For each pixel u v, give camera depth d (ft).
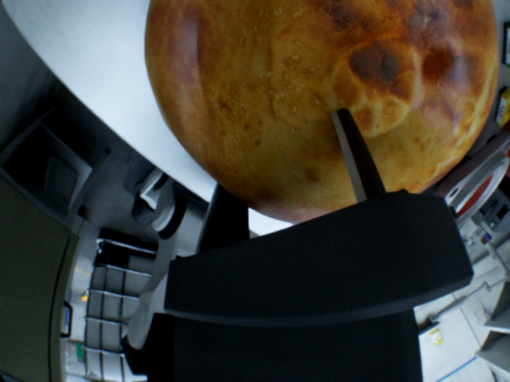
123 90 0.229
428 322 5.037
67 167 1.936
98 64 0.179
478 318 3.327
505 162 0.522
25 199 0.885
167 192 1.724
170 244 1.508
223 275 0.173
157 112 0.281
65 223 1.413
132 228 4.089
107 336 2.178
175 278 0.216
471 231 1.726
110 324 2.418
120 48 0.183
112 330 2.360
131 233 4.186
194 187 0.414
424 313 5.304
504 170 0.542
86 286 5.258
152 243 4.595
